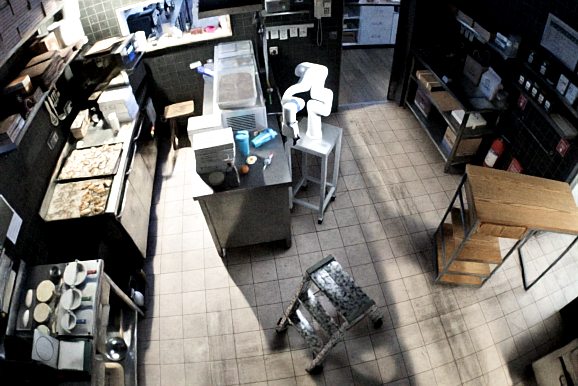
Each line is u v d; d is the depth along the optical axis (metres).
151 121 3.614
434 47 3.702
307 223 3.205
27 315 1.664
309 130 2.594
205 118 2.453
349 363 2.335
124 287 2.785
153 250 3.068
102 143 2.833
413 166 3.631
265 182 2.345
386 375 2.242
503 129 3.054
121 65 2.779
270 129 2.574
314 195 3.422
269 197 2.471
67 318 1.643
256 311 2.657
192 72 3.552
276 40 3.431
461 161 3.435
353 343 2.437
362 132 4.031
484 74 2.976
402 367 2.269
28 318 1.663
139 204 2.922
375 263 2.888
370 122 4.155
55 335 1.617
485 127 3.205
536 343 2.193
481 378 2.104
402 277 2.779
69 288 1.812
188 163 3.814
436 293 2.649
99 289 1.858
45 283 1.822
